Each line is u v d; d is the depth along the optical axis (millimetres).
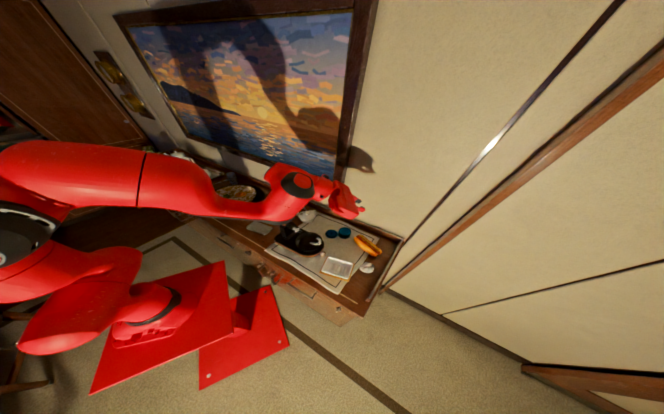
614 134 368
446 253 838
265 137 917
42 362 1058
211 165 1522
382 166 700
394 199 780
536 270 661
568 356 883
